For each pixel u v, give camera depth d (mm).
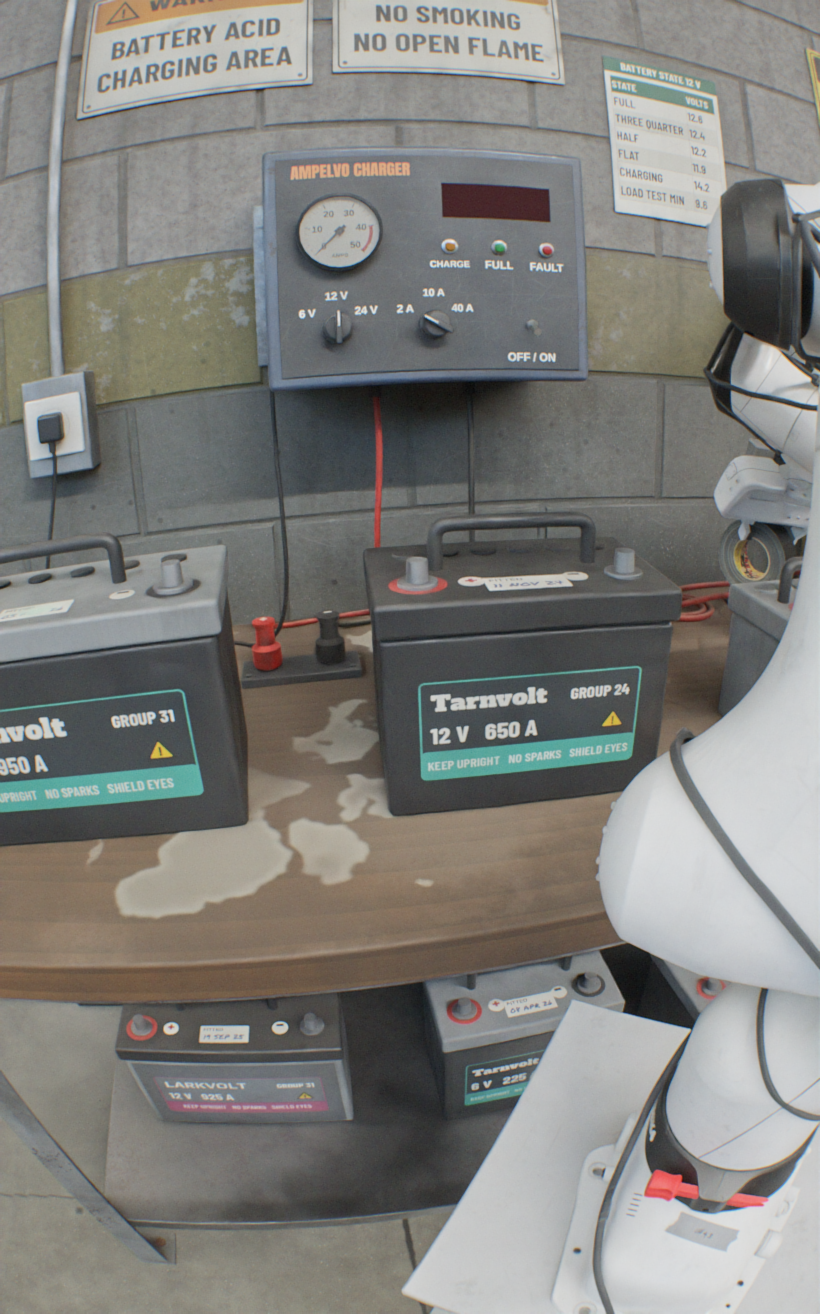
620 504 1129
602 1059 572
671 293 990
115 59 686
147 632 550
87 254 830
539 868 586
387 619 572
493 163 695
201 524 1033
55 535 993
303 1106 956
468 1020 907
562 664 610
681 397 1066
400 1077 1068
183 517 1023
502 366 806
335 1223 821
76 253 825
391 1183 877
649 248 955
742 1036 330
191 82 734
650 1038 587
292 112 791
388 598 583
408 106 812
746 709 294
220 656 580
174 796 617
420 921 536
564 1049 587
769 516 842
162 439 970
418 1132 965
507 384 1021
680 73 815
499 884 571
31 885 559
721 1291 300
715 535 1176
